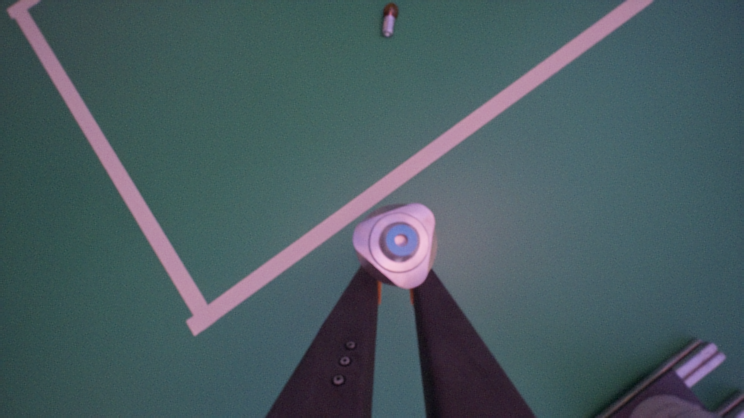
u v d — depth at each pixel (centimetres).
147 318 39.8
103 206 42.7
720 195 37.6
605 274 37.0
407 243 9.6
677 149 38.8
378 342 37.5
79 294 40.9
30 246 42.5
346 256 39.4
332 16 45.1
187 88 44.8
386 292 38.4
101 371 39.1
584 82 41.0
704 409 29.4
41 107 45.9
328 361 8.6
